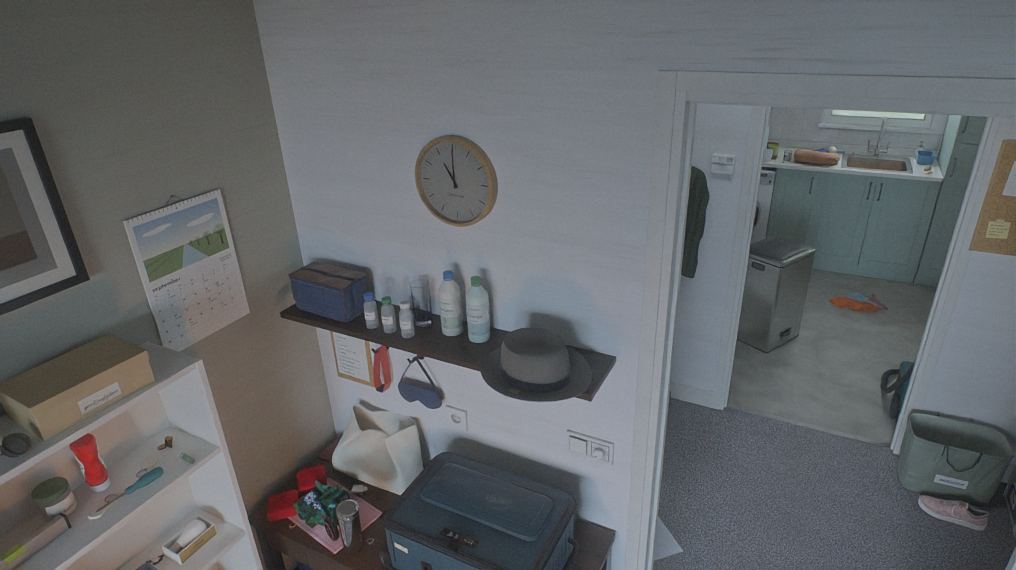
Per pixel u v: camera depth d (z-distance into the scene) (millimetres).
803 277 4189
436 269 1934
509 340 1642
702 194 3209
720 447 3426
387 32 1676
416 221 1894
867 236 5081
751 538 2867
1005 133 2569
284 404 2255
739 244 3266
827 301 4894
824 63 1236
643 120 1449
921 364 3090
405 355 2161
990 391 2996
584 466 1975
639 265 1602
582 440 1913
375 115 1806
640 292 1632
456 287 1826
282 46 1865
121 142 1579
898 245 5009
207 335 1895
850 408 3691
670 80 1374
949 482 2979
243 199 1941
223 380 1993
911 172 4802
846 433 3489
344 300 1944
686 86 1364
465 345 1828
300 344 2275
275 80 1933
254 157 1951
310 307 2028
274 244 2084
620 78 1435
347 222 2033
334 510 2080
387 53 1702
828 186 5075
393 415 2322
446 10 1570
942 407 3129
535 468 2083
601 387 1817
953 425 3075
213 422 1694
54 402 1342
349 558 1954
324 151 1956
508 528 1754
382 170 1876
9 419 1419
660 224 1520
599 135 1513
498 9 1505
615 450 1888
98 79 1505
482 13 1528
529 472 2104
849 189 5012
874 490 3105
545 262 1734
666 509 3040
